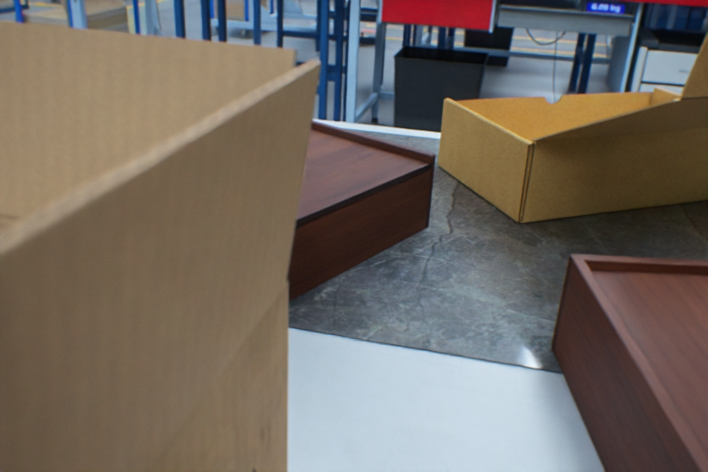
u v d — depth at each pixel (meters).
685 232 0.510
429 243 0.473
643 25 5.296
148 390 0.138
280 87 0.165
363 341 0.363
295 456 0.285
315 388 0.326
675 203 0.559
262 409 0.223
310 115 0.198
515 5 2.991
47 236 0.090
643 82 3.000
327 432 0.299
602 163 0.513
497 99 0.619
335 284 0.415
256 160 0.163
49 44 0.232
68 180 0.241
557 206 0.515
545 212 0.513
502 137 0.513
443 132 0.601
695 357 0.274
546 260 0.457
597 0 2.948
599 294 0.305
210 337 0.167
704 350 0.278
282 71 0.214
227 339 0.181
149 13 4.485
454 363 0.349
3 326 0.087
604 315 0.291
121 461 0.135
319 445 0.291
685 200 0.561
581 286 0.321
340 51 3.506
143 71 0.226
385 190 0.439
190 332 0.152
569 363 0.333
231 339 0.184
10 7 6.126
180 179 0.125
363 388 0.328
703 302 0.314
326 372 0.338
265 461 0.234
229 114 0.140
